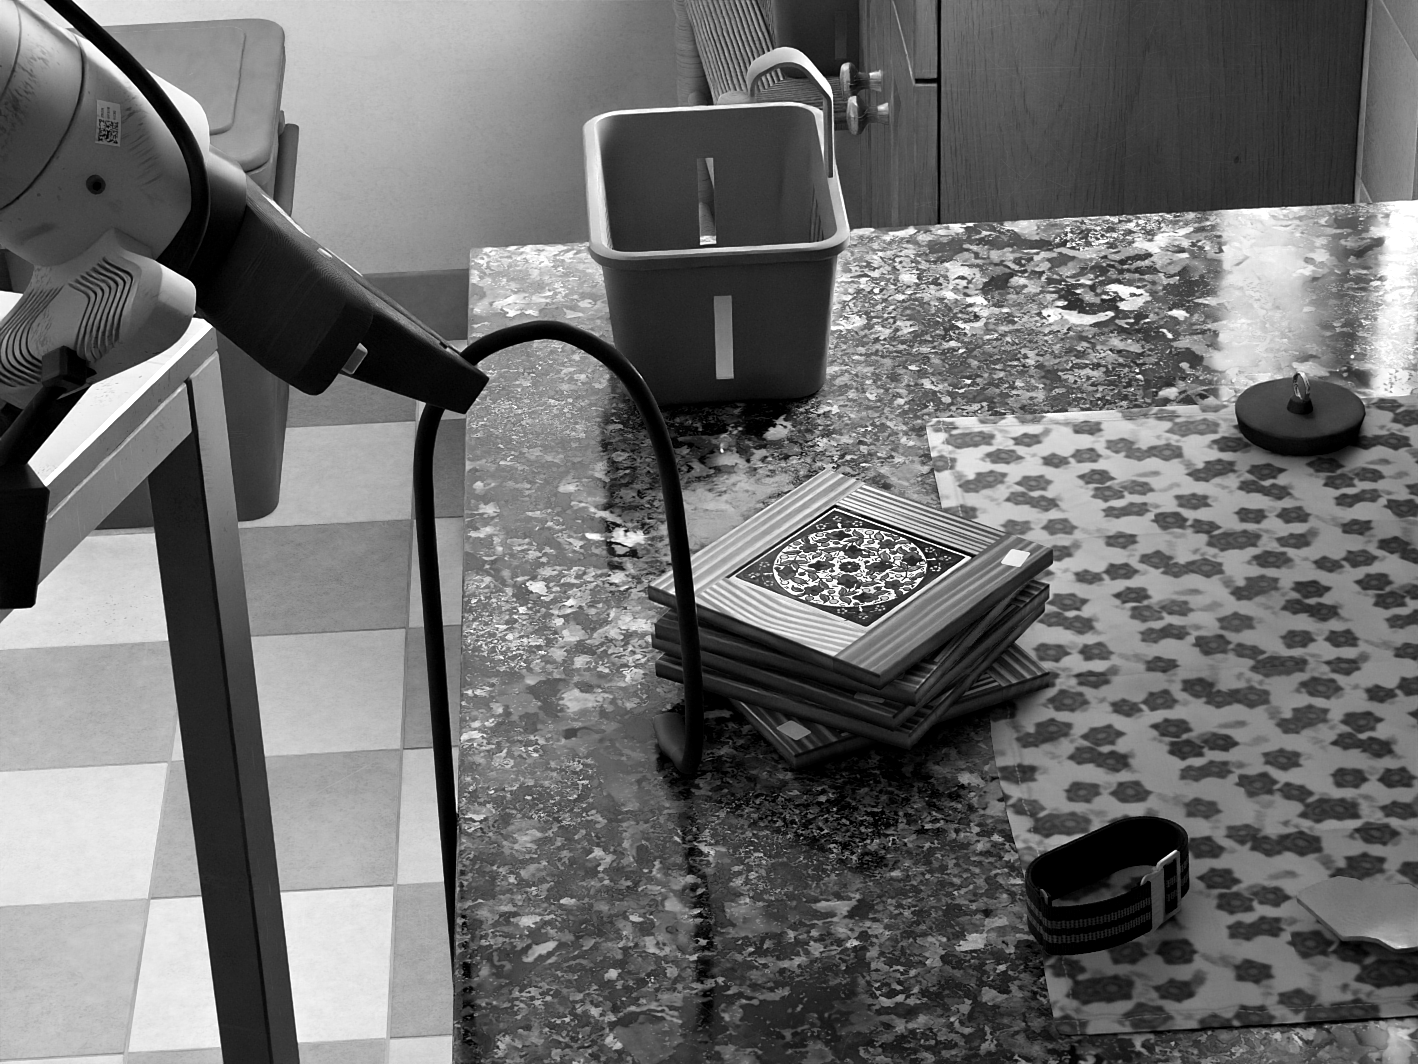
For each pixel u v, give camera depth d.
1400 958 1.266
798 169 1.749
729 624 1.396
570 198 3.636
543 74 3.565
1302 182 2.566
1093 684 1.428
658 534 1.548
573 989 1.268
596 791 1.376
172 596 1.728
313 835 2.927
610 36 3.548
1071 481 1.575
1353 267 1.754
